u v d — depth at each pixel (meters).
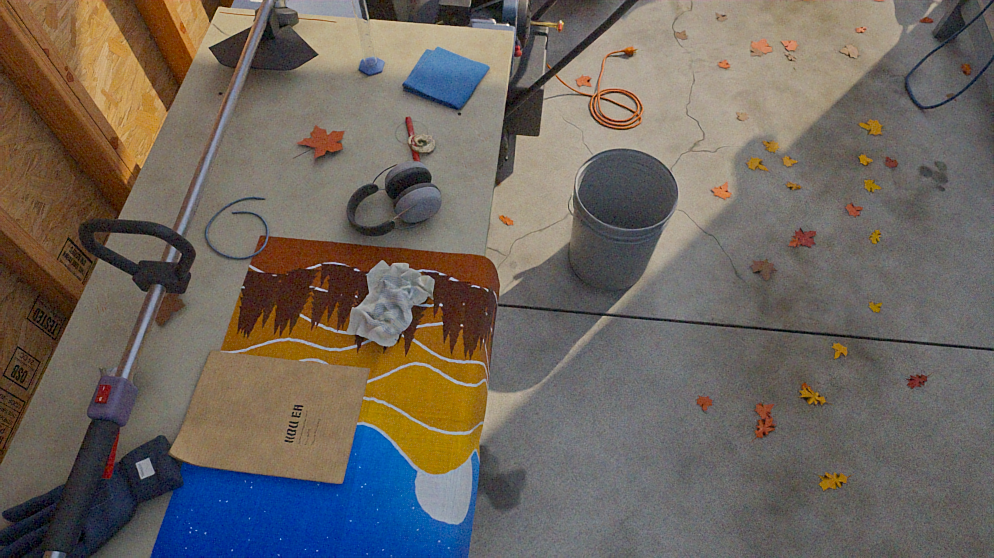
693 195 2.396
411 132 1.518
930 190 2.439
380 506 1.112
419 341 1.264
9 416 1.513
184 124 1.520
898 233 2.338
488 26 1.931
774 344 2.107
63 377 1.210
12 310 1.494
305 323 1.276
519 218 2.324
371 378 1.220
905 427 1.983
